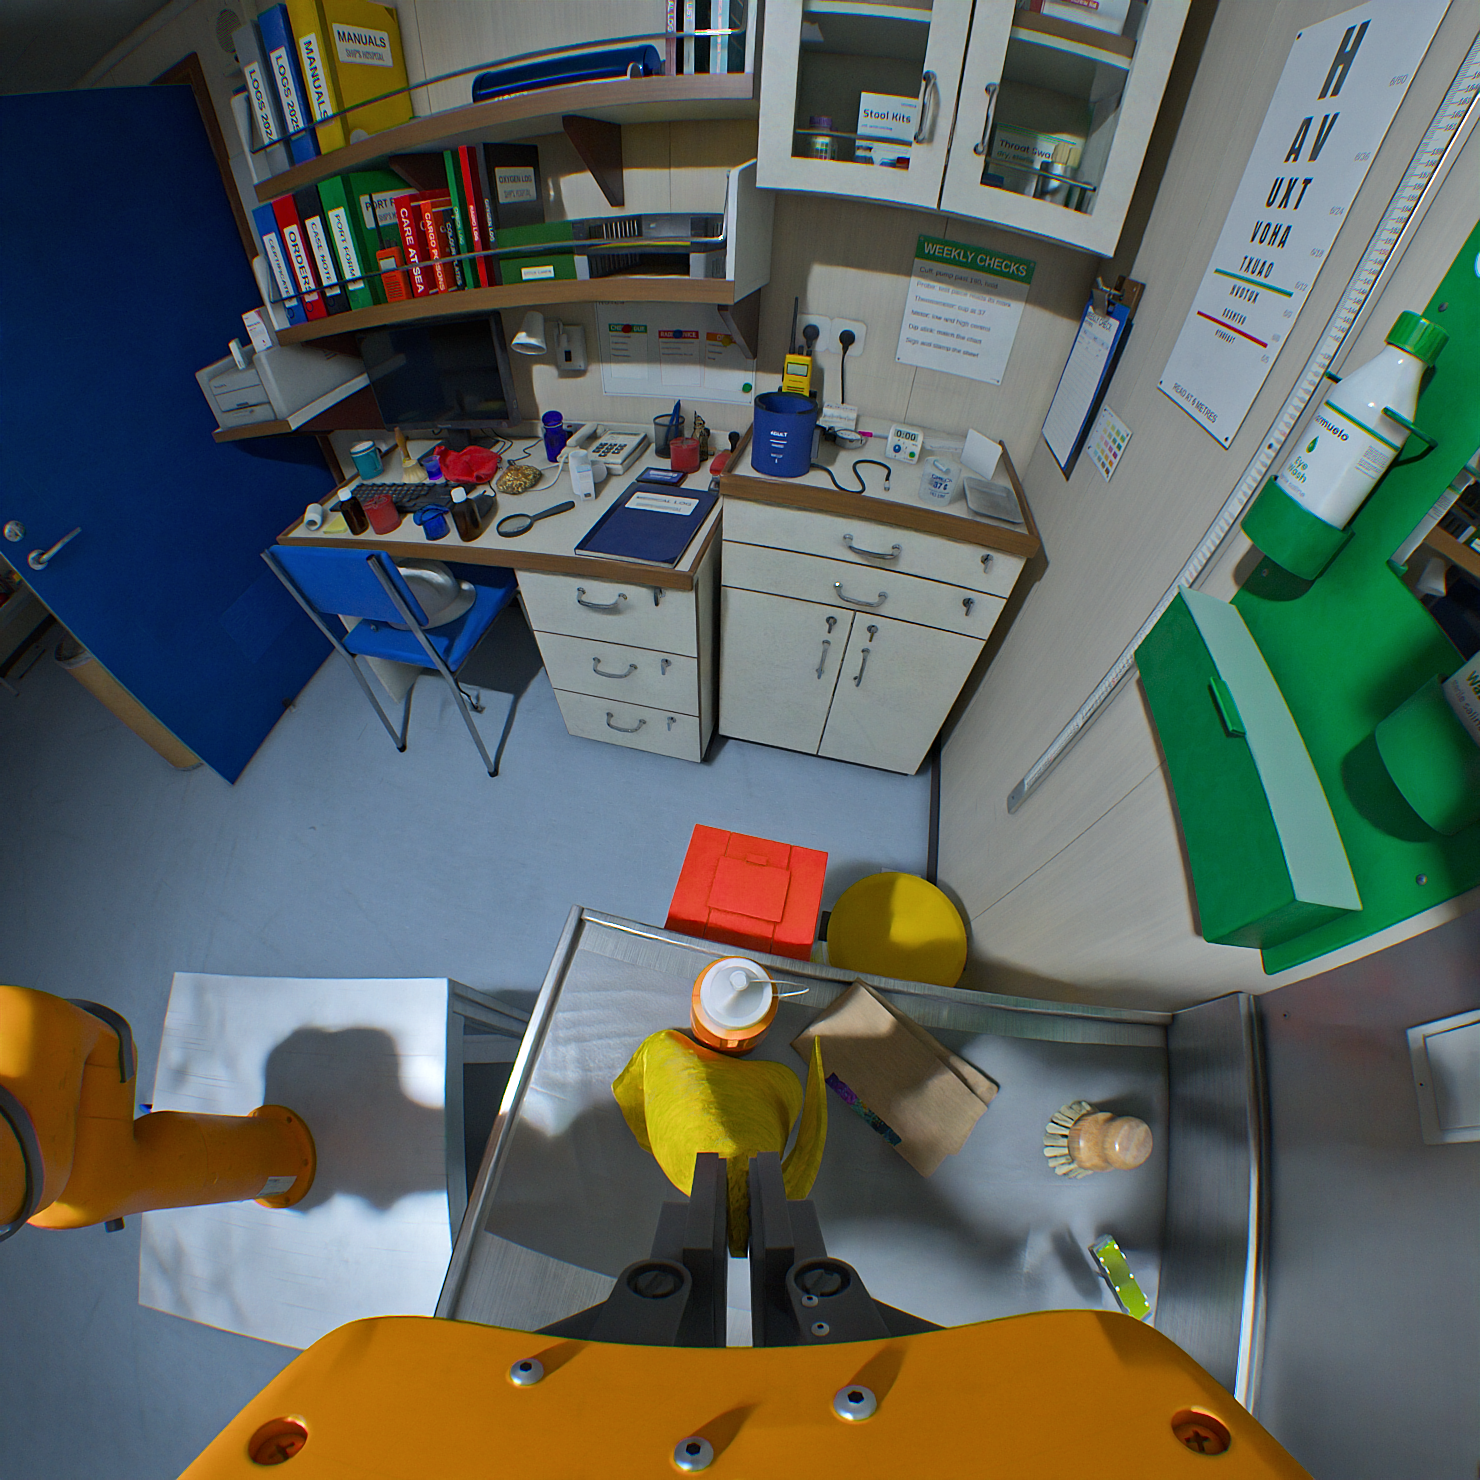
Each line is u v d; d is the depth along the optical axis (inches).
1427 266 5.99
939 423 45.17
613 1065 15.42
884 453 40.99
